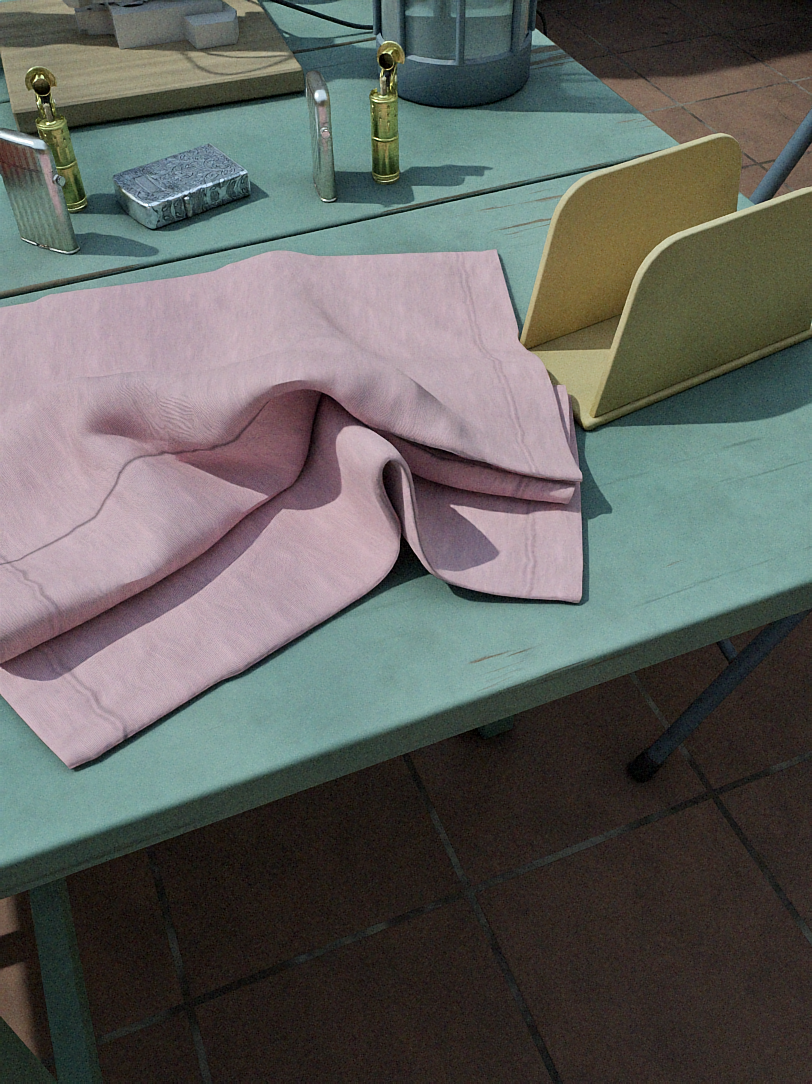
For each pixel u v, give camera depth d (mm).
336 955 1037
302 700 361
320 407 425
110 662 368
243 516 407
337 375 382
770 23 2632
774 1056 970
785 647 1293
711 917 1060
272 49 696
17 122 642
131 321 508
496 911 1066
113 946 1046
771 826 1128
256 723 355
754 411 464
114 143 643
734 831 1125
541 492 412
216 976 1024
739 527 416
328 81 701
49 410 424
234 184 586
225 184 583
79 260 553
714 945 1041
